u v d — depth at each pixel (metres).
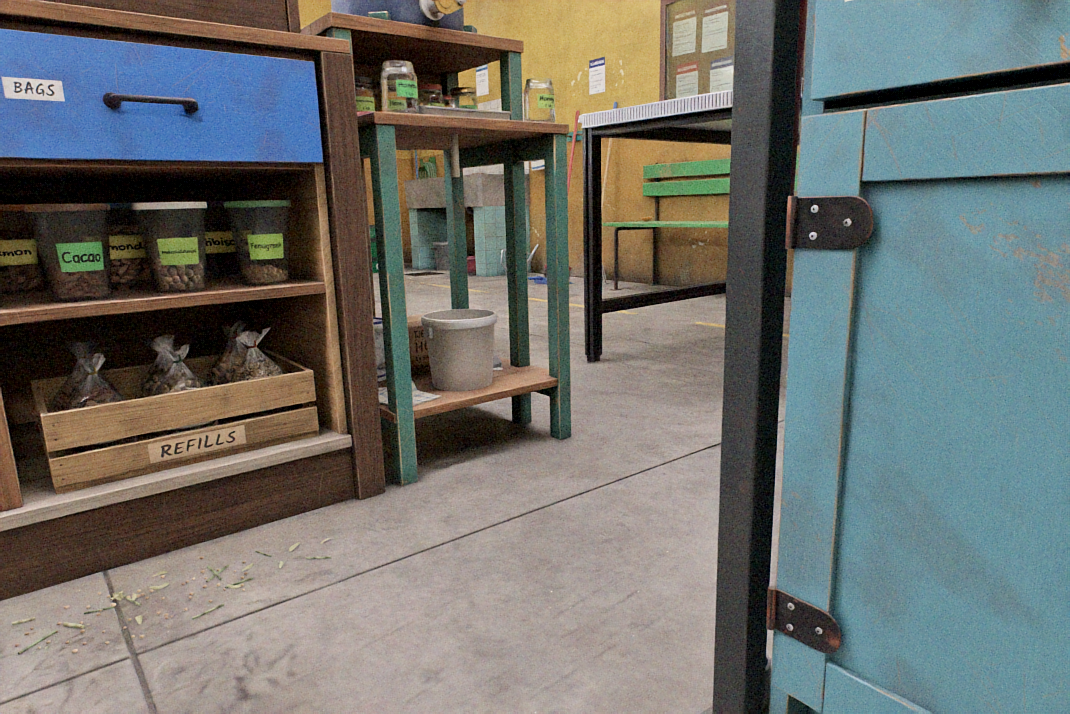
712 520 1.280
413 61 1.752
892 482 0.564
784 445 0.631
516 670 0.881
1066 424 0.464
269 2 1.231
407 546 1.212
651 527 1.259
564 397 1.724
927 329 0.524
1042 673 0.498
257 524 1.304
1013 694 0.516
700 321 3.394
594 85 5.145
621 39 4.872
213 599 1.062
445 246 6.494
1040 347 0.469
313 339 1.417
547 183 1.623
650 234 4.937
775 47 0.586
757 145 0.608
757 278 0.629
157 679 0.883
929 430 0.534
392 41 1.535
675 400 2.058
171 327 1.673
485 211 5.712
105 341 1.592
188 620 1.009
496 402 2.088
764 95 0.595
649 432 1.778
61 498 1.107
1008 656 0.514
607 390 2.188
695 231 4.620
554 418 1.741
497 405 2.056
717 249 4.502
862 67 0.529
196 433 1.236
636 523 1.276
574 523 1.283
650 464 1.561
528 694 0.837
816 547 0.621
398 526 1.290
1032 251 0.464
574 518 1.303
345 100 1.265
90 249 1.111
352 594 1.066
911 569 0.562
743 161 0.622
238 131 1.167
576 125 5.315
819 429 0.601
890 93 0.608
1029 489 0.487
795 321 0.603
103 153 1.055
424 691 0.847
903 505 0.560
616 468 1.543
